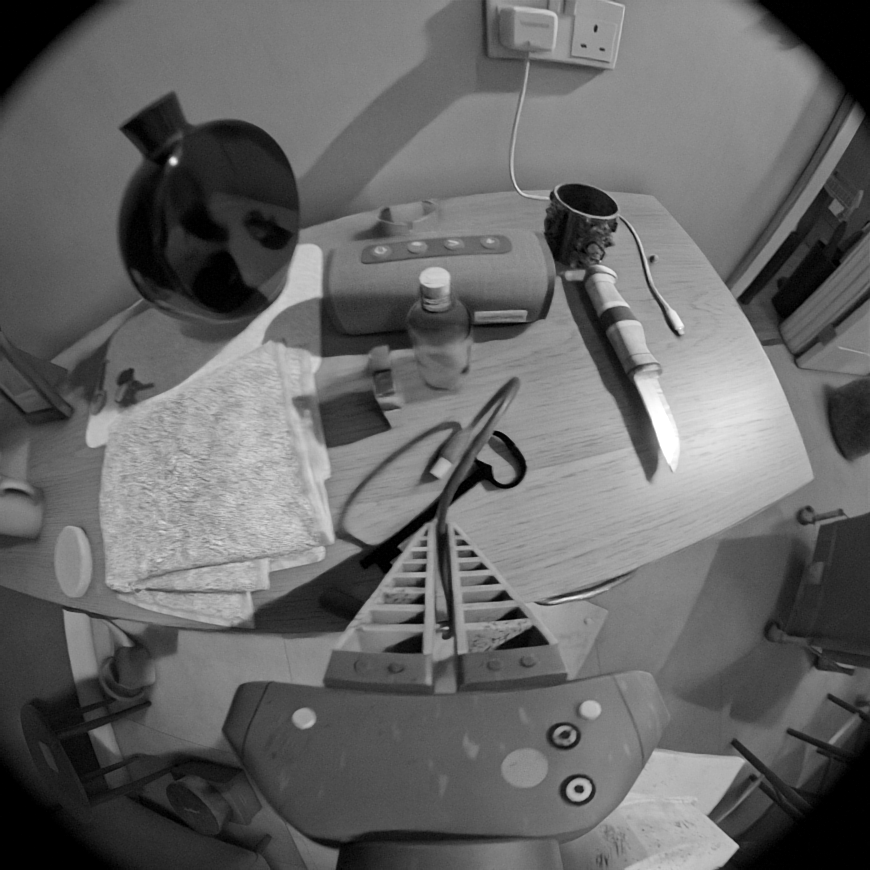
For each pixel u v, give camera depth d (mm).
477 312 236
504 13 130
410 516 221
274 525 208
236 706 63
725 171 279
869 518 390
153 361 296
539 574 200
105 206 218
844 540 470
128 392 280
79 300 312
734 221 371
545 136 279
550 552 204
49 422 302
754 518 787
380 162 299
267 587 201
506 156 307
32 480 272
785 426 208
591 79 200
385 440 241
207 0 74
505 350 257
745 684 585
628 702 58
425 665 86
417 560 147
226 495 203
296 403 245
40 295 260
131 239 141
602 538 203
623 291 270
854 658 292
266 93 189
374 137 267
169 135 119
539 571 201
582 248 257
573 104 235
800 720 424
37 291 251
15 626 462
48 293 267
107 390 294
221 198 176
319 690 70
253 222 217
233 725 56
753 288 978
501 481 223
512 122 263
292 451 227
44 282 248
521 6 127
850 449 711
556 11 126
